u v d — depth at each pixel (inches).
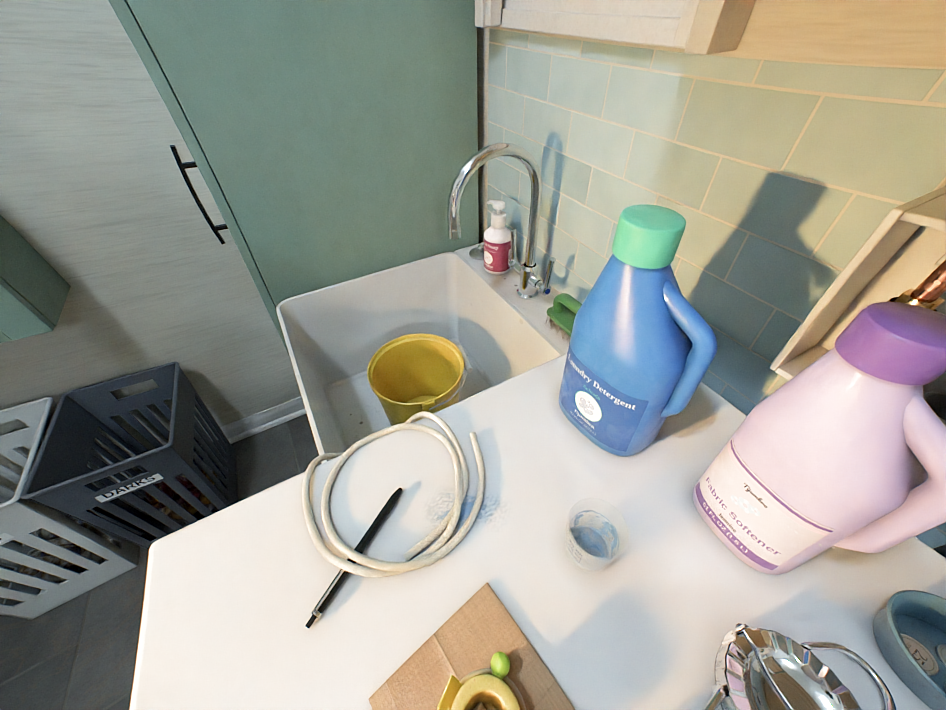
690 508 17.17
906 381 10.23
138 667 13.54
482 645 13.52
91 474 39.02
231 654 13.61
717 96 19.81
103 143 37.62
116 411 50.28
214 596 14.84
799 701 12.53
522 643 13.56
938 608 13.89
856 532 12.66
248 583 15.11
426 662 13.21
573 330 17.85
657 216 14.09
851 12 15.36
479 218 46.62
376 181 36.14
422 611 14.37
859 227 16.91
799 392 12.12
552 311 33.19
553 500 17.45
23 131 35.21
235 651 13.66
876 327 10.17
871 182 16.19
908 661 12.86
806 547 13.34
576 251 33.23
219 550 15.99
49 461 41.25
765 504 13.61
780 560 14.32
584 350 17.15
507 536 16.30
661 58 21.59
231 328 53.75
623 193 26.83
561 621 14.14
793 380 12.58
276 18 26.62
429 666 13.14
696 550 15.91
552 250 36.14
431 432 19.85
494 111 36.59
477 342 45.14
